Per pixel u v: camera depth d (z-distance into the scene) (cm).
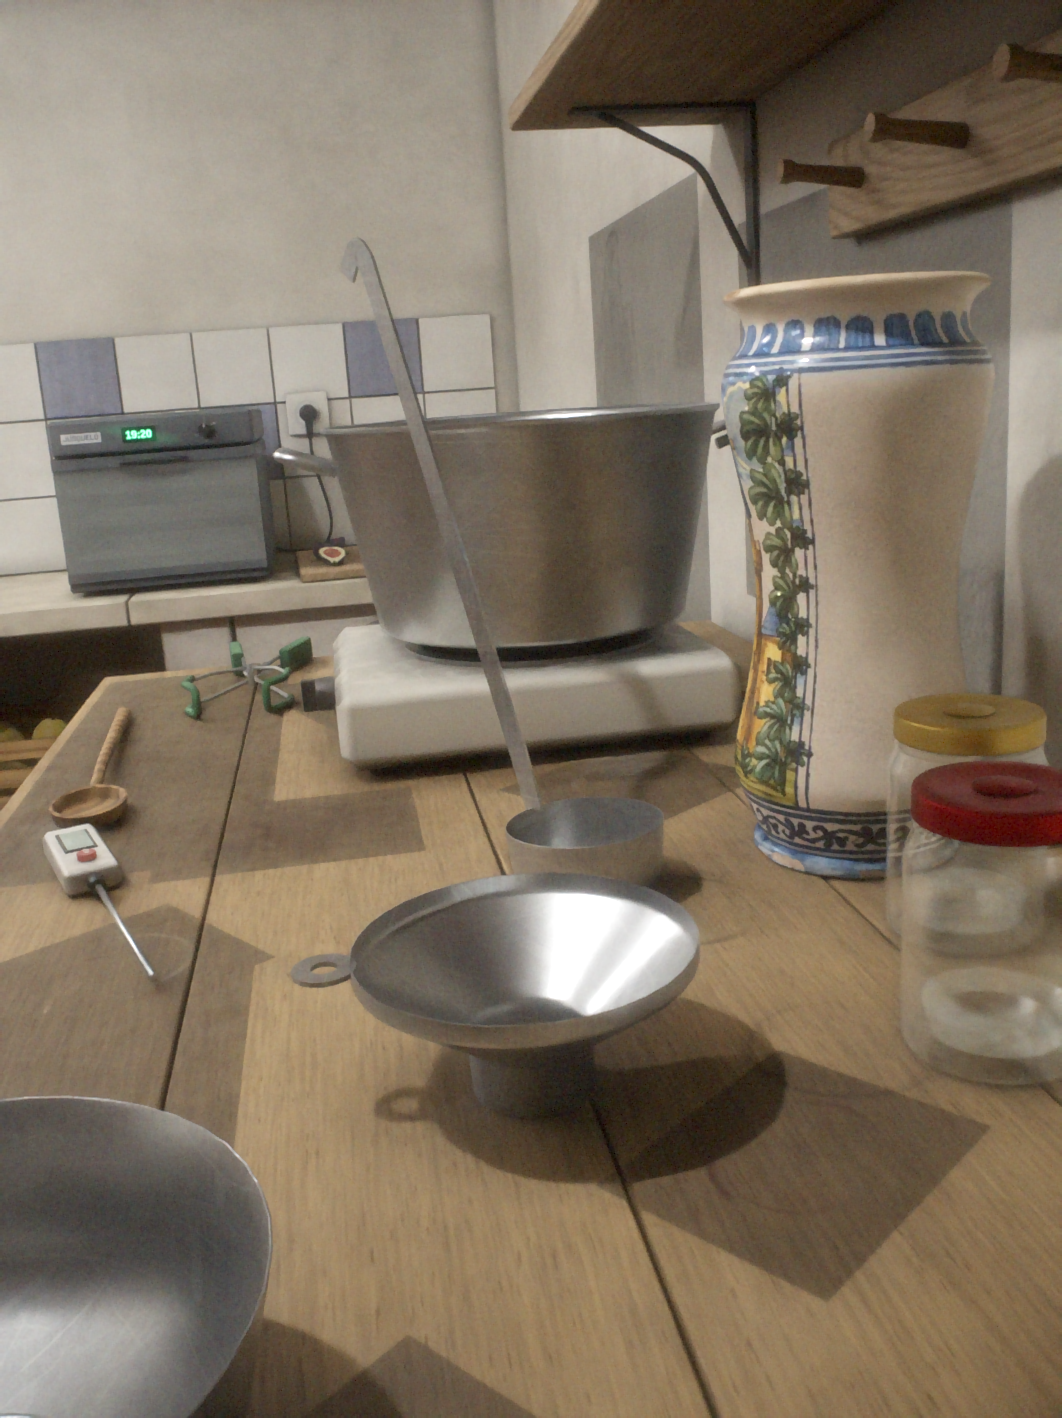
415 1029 41.0
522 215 233.7
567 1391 32.7
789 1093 45.8
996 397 76.0
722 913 61.6
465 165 248.5
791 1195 40.0
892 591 60.8
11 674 257.4
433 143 246.6
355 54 240.3
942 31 77.2
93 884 68.0
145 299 244.6
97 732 105.2
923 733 54.0
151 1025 54.1
